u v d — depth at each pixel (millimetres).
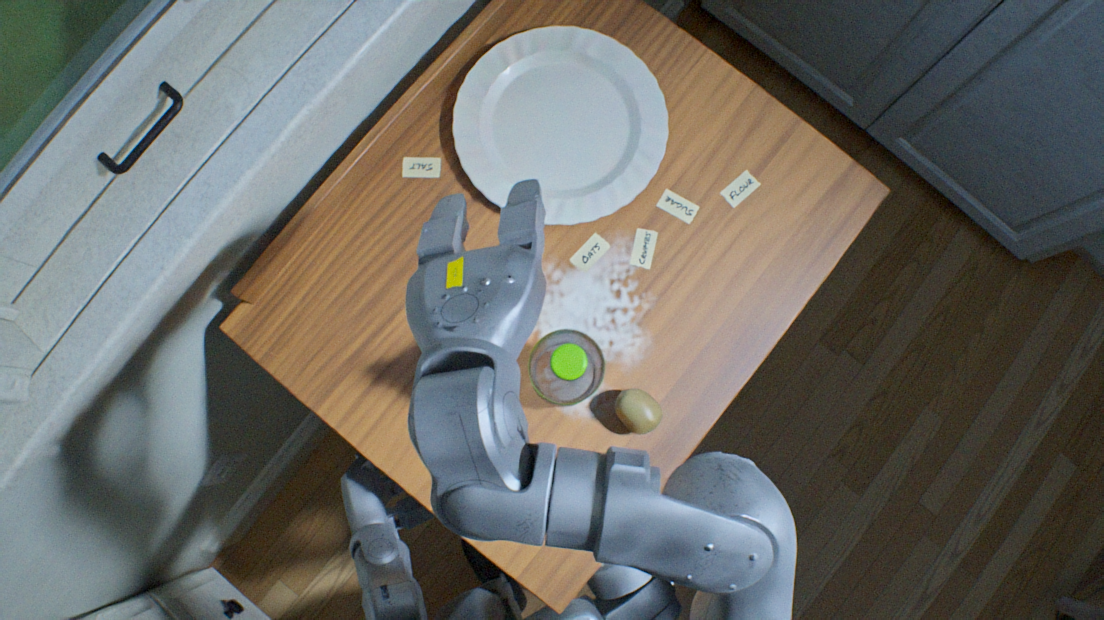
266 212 795
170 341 797
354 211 842
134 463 919
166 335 781
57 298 608
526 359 825
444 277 494
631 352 828
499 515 430
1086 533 1658
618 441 815
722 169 858
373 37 647
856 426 1681
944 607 1630
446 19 835
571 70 862
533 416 817
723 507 430
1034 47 1111
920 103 1427
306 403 813
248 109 636
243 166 626
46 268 611
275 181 729
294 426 1463
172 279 626
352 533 847
